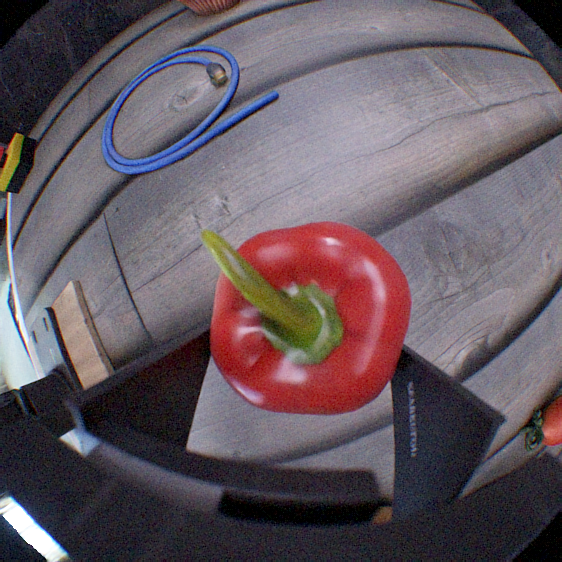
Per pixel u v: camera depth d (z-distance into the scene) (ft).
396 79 0.420
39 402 0.387
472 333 0.430
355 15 0.409
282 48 0.457
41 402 0.394
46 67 0.384
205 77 0.494
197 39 0.492
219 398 0.526
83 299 0.574
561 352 0.359
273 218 0.486
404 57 0.406
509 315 0.409
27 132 0.663
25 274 0.667
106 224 0.556
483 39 0.309
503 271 0.409
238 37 0.473
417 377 0.238
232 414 0.524
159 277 0.533
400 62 0.411
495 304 0.416
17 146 0.511
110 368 0.562
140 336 0.552
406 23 0.382
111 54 0.559
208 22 0.483
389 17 0.389
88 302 0.582
